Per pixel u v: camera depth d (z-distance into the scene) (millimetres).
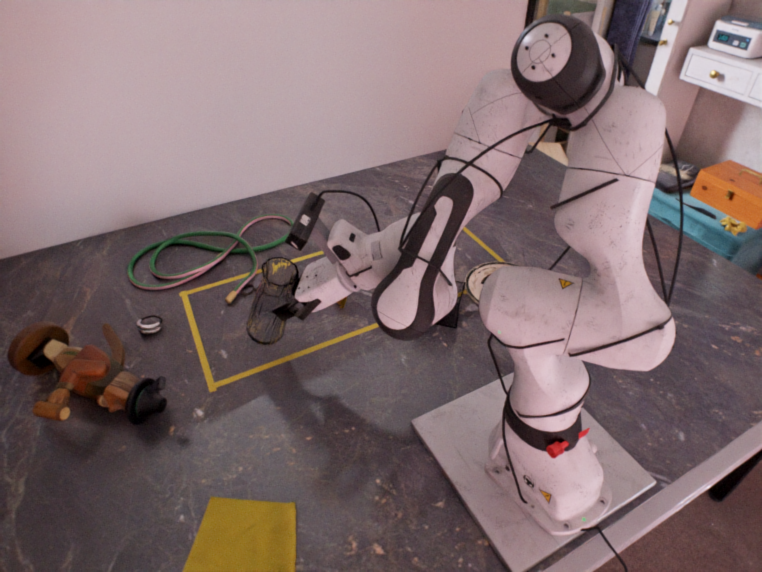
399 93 1658
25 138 1221
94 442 924
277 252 1382
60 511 824
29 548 778
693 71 2065
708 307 1224
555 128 2840
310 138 1595
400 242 736
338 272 870
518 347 689
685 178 2253
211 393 1014
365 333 1147
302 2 1353
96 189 1369
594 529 786
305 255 1372
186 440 930
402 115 1712
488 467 868
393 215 1531
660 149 611
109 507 831
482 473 870
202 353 1095
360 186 1666
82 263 1337
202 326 1160
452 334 1147
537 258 1371
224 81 1372
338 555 778
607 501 823
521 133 715
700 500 1590
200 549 781
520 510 820
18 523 808
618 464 884
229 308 1207
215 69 1344
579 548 791
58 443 922
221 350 1103
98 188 1370
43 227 1357
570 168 671
